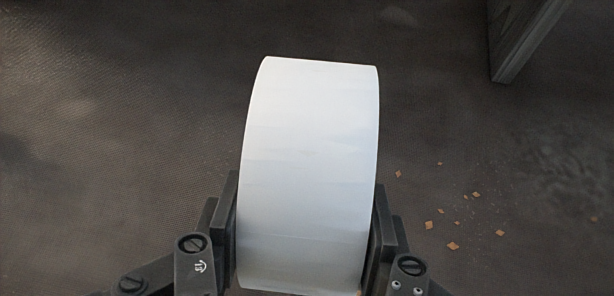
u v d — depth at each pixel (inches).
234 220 6.18
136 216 16.19
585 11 24.16
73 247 15.44
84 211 16.14
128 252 15.49
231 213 6.17
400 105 19.80
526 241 16.86
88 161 17.19
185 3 22.12
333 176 6.13
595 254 16.80
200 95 19.24
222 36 21.15
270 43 21.15
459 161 18.50
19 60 19.48
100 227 15.88
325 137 6.25
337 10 22.70
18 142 17.39
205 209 6.63
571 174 18.59
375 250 5.91
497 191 17.90
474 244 16.64
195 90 19.36
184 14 21.72
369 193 6.10
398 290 5.24
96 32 20.67
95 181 16.78
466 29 22.69
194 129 18.32
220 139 18.17
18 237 15.47
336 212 6.15
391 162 18.22
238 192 6.21
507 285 15.92
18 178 16.61
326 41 21.50
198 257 5.44
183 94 19.20
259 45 21.03
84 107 18.47
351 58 21.05
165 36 20.87
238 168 17.54
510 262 16.38
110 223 15.98
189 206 16.55
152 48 20.42
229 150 17.93
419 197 17.48
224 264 6.18
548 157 18.95
